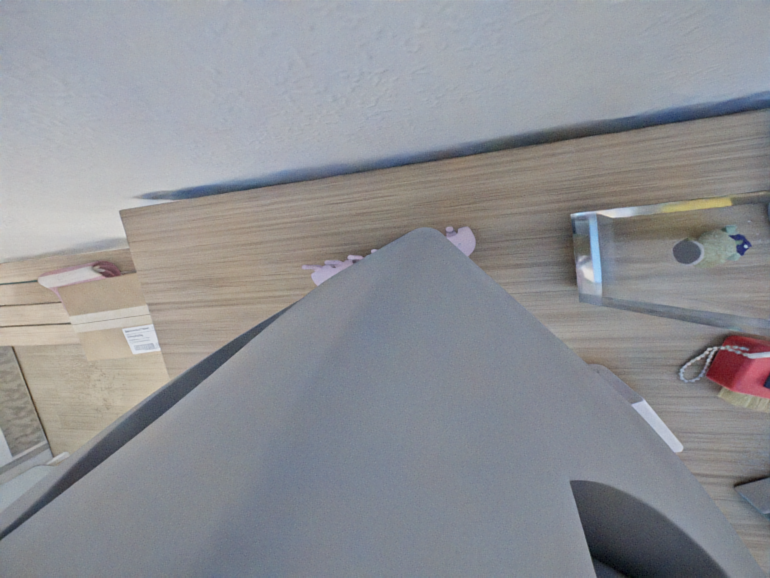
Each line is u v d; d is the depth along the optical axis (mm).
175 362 228
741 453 158
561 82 106
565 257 159
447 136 153
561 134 170
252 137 128
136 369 1328
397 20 68
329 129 128
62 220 284
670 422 162
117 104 91
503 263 166
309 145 145
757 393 137
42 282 666
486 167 159
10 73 72
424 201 169
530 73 98
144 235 213
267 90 92
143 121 103
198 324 217
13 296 758
